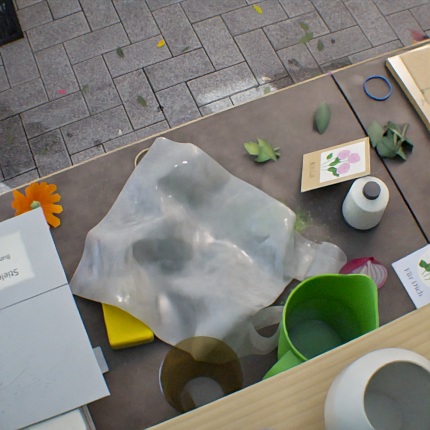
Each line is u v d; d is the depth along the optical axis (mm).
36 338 908
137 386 1008
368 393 646
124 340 1004
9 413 865
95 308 1056
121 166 1156
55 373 889
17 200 1056
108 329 1011
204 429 638
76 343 907
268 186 1144
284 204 1131
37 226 974
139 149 1169
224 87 2294
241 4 2445
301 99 1214
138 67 2326
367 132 1190
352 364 583
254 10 2433
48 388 881
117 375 1014
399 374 633
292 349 836
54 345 905
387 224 1119
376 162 1166
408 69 1225
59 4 2441
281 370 839
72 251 1093
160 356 1027
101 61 2333
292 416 644
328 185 1146
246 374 1018
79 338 910
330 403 583
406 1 2472
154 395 1003
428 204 1135
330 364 665
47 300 930
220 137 1180
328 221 1120
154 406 996
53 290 936
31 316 920
